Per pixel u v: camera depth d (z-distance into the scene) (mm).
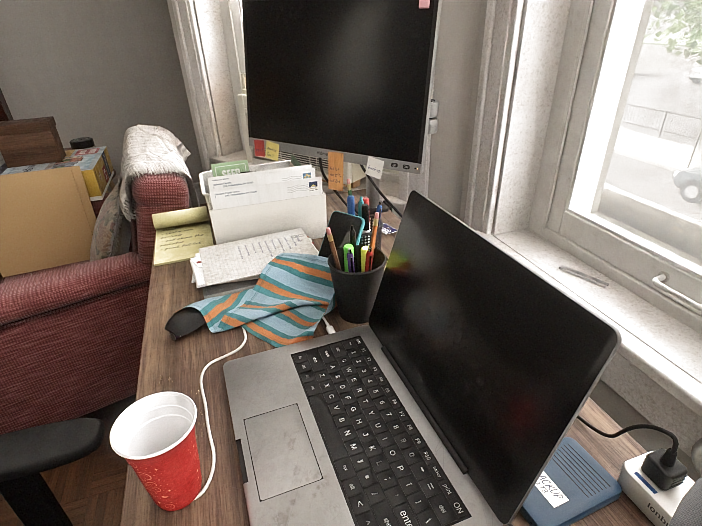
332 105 864
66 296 1213
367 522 436
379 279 695
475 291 485
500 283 453
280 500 459
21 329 1194
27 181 1597
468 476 475
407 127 792
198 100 1703
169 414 470
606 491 454
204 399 595
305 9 831
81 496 1279
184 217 1054
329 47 828
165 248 979
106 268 1271
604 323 349
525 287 423
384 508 448
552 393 387
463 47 1041
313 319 740
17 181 1585
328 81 852
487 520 434
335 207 1163
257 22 901
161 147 1437
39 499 720
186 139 2992
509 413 429
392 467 487
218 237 927
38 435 691
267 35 897
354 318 723
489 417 453
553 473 473
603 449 512
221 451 528
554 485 461
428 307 562
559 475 471
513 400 426
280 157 1517
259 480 479
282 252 874
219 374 640
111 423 1505
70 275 1240
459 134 1138
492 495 441
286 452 508
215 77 1657
